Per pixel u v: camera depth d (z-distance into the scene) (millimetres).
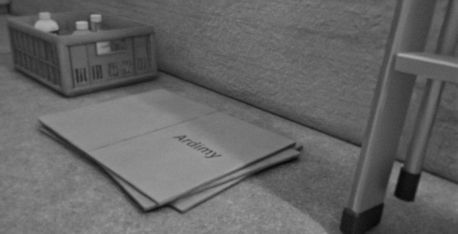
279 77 1084
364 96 915
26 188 763
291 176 818
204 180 749
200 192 743
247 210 710
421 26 574
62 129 944
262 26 1089
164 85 1334
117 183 784
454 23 581
